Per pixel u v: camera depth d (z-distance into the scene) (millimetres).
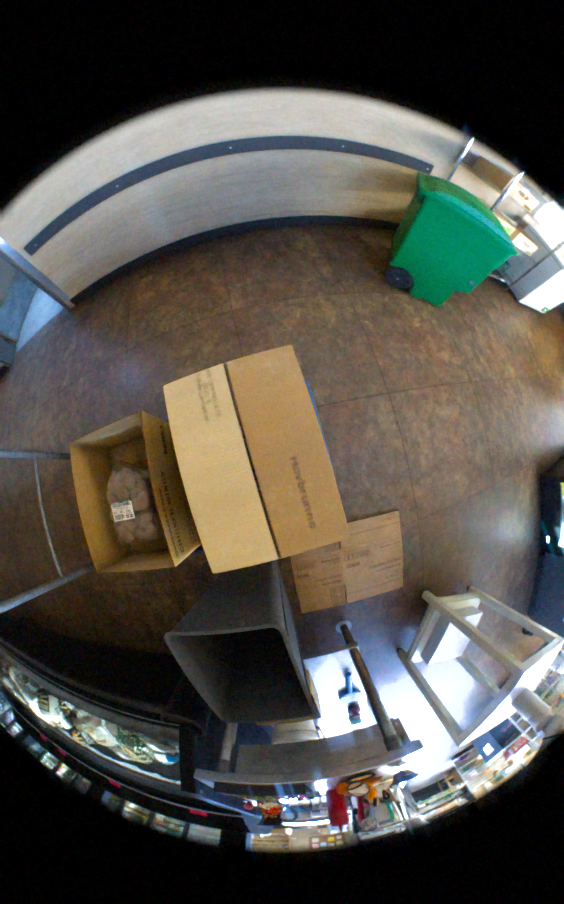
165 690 658
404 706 1057
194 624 493
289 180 650
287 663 720
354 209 920
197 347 1075
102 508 738
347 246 1096
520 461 1090
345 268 1092
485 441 1087
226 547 497
